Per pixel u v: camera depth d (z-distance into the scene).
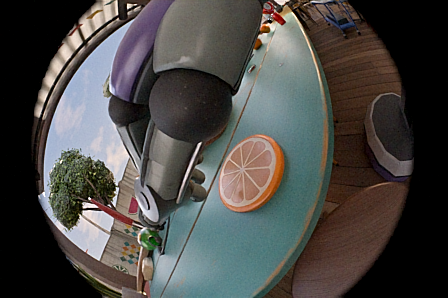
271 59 0.179
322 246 0.102
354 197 0.099
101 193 2.634
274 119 0.105
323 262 0.075
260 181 0.078
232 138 0.167
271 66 0.165
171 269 0.116
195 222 0.141
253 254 0.053
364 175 0.340
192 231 0.132
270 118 0.112
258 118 0.131
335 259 0.059
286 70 0.120
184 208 0.198
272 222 0.059
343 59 0.596
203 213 0.133
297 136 0.074
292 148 0.074
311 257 0.103
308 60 0.086
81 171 1.810
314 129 0.063
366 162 0.350
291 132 0.081
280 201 0.063
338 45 0.625
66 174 1.182
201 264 0.080
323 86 0.066
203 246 0.097
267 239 0.054
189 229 0.141
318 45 1.037
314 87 0.072
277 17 0.219
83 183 1.699
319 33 1.007
